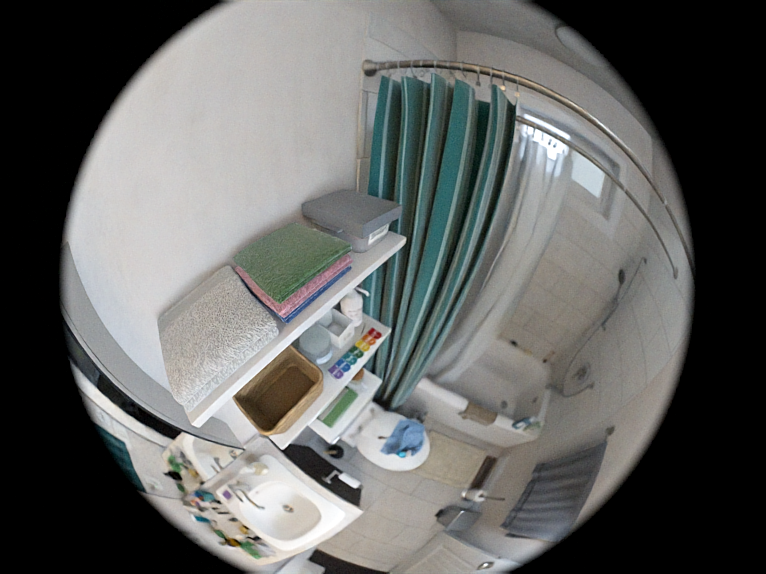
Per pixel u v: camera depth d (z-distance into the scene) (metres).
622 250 0.467
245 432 0.484
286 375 0.528
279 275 0.255
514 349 1.370
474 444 1.172
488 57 0.414
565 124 0.420
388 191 0.480
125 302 0.106
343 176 0.468
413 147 0.372
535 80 0.349
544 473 0.353
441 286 0.634
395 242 0.435
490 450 1.091
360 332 0.680
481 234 0.446
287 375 0.528
